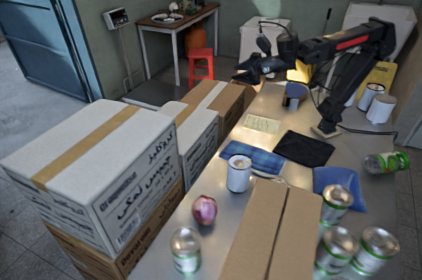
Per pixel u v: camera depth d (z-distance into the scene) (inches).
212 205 28.76
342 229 24.45
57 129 29.20
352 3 107.06
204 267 26.13
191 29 134.74
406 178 77.39
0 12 110.20
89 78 104.25
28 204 73.20
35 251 62.43
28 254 61.89
